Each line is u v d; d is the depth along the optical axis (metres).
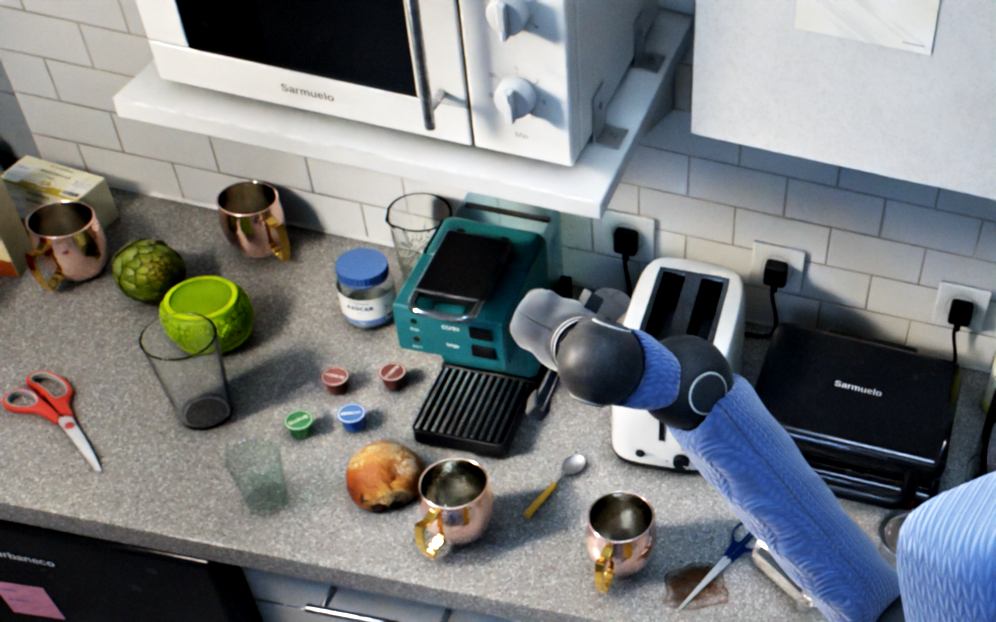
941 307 1.941
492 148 1.347
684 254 1.935
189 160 1.912
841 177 1.797
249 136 1.334
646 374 1.103
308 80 1.310
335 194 1.928
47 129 1.900
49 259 1.759
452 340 1.606
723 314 1.743
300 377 1.772
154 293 1.773
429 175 1.344
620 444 1.742
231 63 1.306
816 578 1.286
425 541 1.623
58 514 1.555
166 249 1.782
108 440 1.641
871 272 1.918
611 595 1.618
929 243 1.865
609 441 1.794
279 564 1.580
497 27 1.202
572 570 1.633
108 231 1.898
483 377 1.786
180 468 1.632
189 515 1.586
